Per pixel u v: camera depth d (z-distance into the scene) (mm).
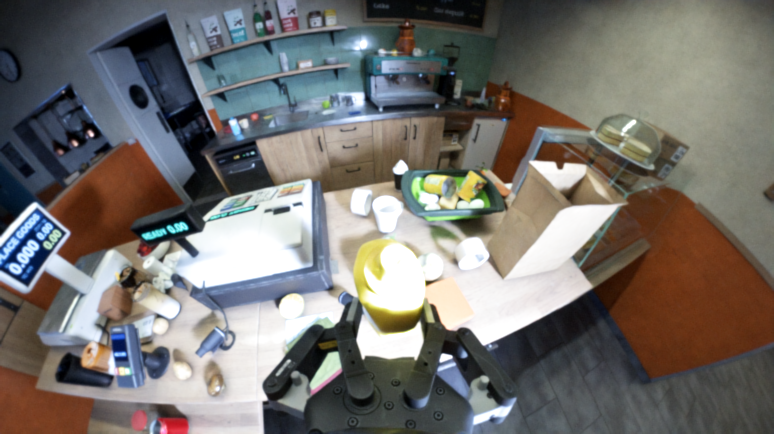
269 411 974
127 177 1436
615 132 523
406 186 697
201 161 3235
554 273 581
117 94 1093
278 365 98
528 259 491
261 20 1119
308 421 71
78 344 336
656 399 750
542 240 430
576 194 487
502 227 567
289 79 1639
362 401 77
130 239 1439
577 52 1009
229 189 1790
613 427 739
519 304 522
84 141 1537
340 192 862
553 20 1055
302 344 116
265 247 413
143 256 565
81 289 356
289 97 1719
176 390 351
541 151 1675
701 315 548
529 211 464
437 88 2052
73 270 338
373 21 1423
